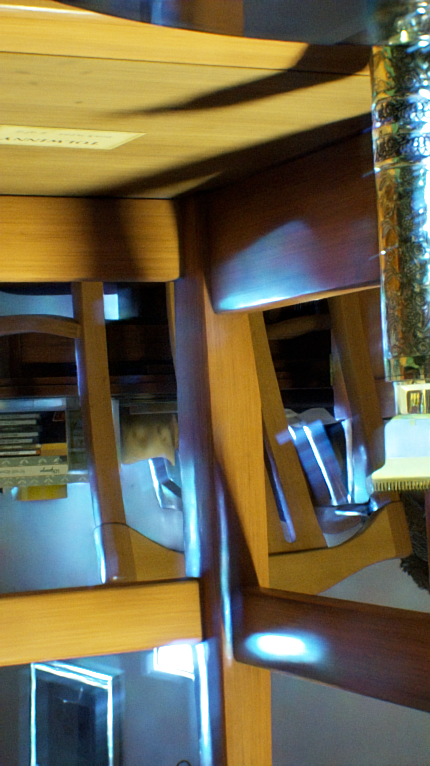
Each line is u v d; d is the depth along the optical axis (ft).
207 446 2.450
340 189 2.072
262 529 2.466
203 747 2.505
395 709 10.660
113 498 6.427
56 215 2.424
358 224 2.031
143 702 14.245
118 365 10.417
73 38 1.536
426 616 1.957
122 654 14.631
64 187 2.359
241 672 2.442
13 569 17.143
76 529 15.543
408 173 1.544
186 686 13.465
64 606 2.380
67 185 2.341
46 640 2.365
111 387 8.030
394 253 1.552
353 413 7.208
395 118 1.551
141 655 14.260
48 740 16.137
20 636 2.348
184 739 13.522
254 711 2.450
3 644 2.336
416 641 1.940
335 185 2.084
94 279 2.455
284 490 6.825
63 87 1.691
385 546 6.945
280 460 6.888
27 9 1.493
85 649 2.391
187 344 2.509
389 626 1.999
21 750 17.051
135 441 9.031
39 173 2.225
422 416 1.558
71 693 15.623
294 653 2.244
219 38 1.594
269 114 1.887
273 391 7.028
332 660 2.140
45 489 8.640
